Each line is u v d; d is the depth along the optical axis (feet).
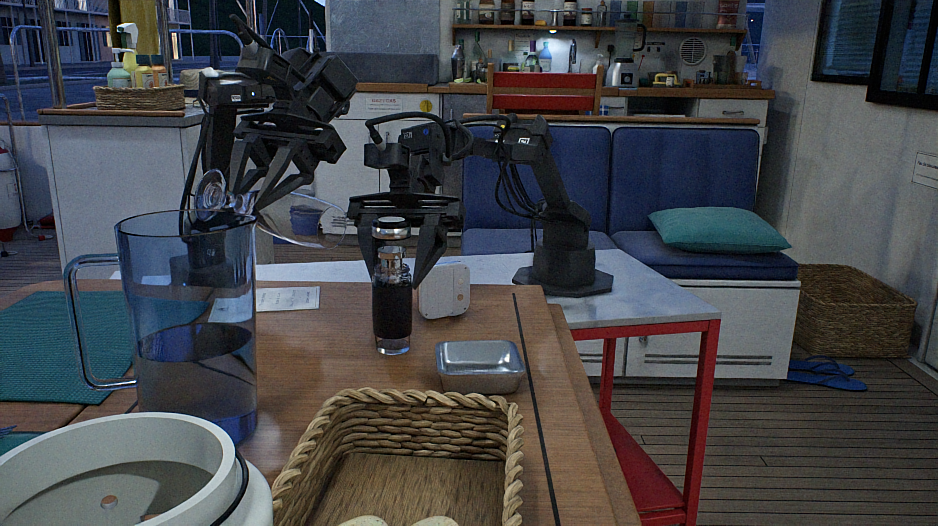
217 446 1.129
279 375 2.762
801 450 7.034
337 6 14.459
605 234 8.871
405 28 14.575
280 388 2.656
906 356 9.244
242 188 2.846
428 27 14.570
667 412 7.737
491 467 2.120
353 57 13.023
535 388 2.693
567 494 2.047
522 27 14.204
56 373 2.729
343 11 14.485
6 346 2.985
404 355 2.964
